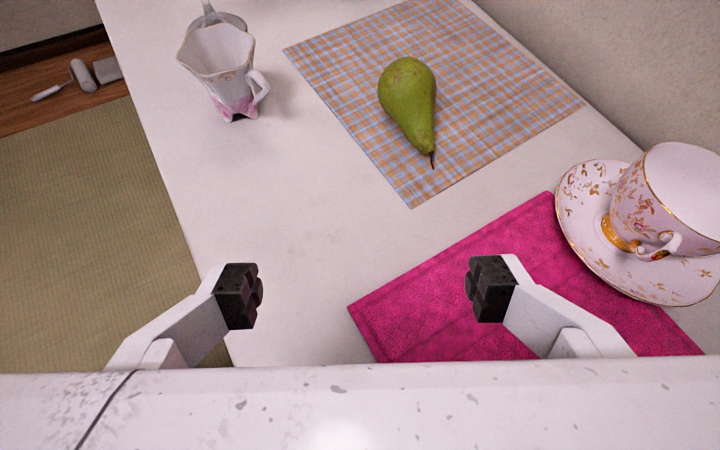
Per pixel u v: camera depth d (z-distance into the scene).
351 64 0.372
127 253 1.080
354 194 0.301
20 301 1.006
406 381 0.063
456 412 0.057
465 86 0.361
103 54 1.475
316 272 0.268
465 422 0.056
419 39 0.393
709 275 0.254
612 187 0.300
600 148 0.331
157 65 0.366
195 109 0.340
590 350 0.075
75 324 0.981
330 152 0.320
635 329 0.251
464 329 0.248
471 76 0.368
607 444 0.052
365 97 0.351
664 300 0.241
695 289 0.249
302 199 0.297
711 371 0.062
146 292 1.027
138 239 1.101
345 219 0.290
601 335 0.079
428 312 0.253
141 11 0.405
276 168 0.311
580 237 0.272
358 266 0.272
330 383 0.063
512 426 0.055
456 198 0.302
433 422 0.056
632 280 0.257
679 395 0.058
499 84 0.364
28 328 0.973
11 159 1.225
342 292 0.262
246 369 0.067
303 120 0.337
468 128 0.336
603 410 0.057
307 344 0.245
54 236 1.099
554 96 0.358
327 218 0.290
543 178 0.313
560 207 0.273
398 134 0.330
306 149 0.321
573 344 0.077
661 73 0.295
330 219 0.289
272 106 0.344
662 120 0.310
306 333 0.248
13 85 1.382
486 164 0.318
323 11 0.414
